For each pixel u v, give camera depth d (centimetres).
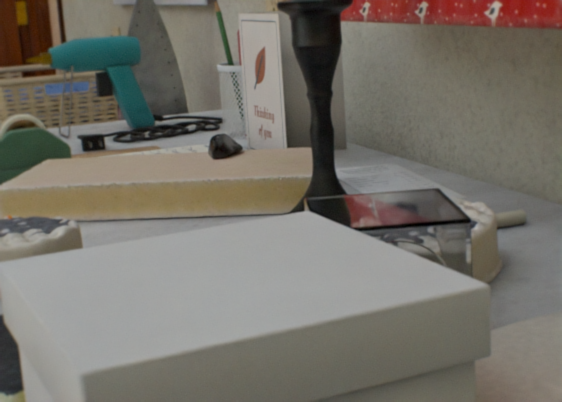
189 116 149.4
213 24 172.0
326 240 44.1
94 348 32.7
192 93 189.5
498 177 96.7
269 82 109.8
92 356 32.0
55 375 34.3
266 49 109.2
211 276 39.8
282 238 44.9
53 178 92.7
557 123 87.0
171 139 133.1
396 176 99.8
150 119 145.5
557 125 87.1
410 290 36.5
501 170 96.1
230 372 32.7
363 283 37.7
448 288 36.4
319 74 78.0
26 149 107.4
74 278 40.7
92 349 32.6
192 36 184.5
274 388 33.5
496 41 93.9
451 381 37.0
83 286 39.6
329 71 78.2
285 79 116.4
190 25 184.7
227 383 32.7
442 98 104.5
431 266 39.2
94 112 201.2
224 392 32.7
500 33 93.2
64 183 89.8
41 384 40.1
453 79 102.0
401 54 111.4
